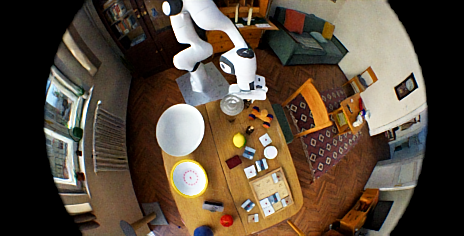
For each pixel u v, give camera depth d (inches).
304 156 54.34
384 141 61.22
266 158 25.09
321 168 52.05
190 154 24.32
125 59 46.05
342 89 73.59
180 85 35.75
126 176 39.37
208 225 19.03
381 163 44.83
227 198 21.72
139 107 57.48
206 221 19.38
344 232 25.65
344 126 54.03
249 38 62.73
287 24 57.14
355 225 20.54
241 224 19.61
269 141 26.01
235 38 17.57
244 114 28.14
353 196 44.29
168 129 24.84
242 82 18.86
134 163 46.73
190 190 21.00
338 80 76.84
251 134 26.68
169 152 21.42
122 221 16.98
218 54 73.18
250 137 26.44
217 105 28.47
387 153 56.02
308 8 52.04
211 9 11.73
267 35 73.59
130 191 37.14
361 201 35.05
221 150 25.11
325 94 68.81
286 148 26.05
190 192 20.52
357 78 57.49
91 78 22.98
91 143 21.94
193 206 20.43
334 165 52.85
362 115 41.44
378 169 43.43
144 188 43.06
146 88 61.99
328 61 74.92
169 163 23.20
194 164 22.27
